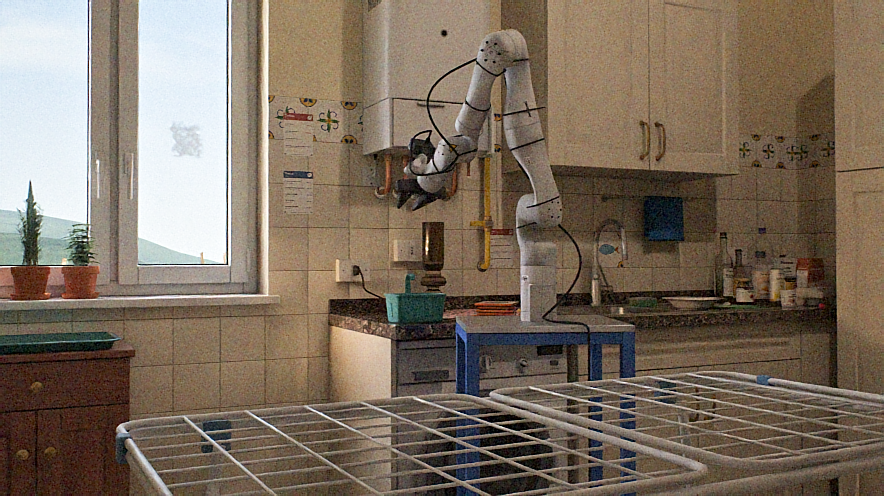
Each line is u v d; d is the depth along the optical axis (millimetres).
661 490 2916
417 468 2520
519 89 2167
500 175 3327
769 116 3956
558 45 3059
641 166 3212
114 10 2856
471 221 3182
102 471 2392
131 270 2845
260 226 3023
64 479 2350
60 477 2339
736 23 3431
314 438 2985
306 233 2985
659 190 3667
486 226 3232
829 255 3851
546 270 2197
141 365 2741
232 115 2999
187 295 2876
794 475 843
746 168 3886
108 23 2826
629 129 3200
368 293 3081
